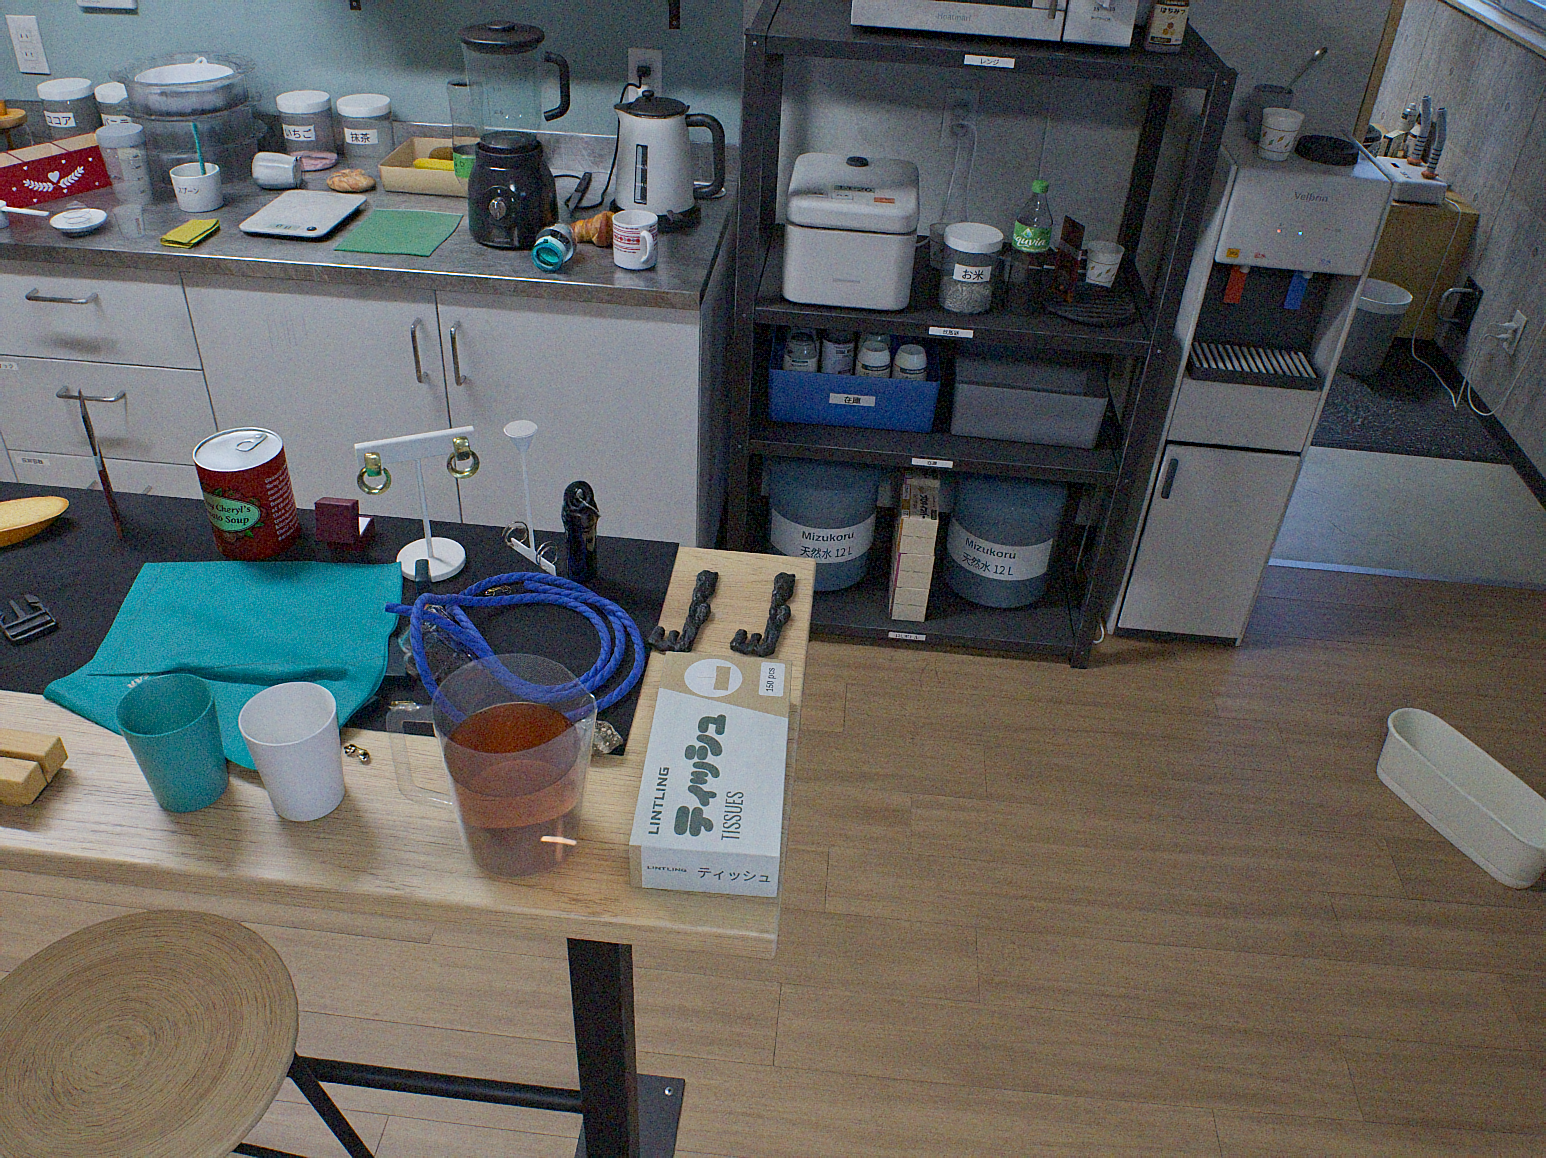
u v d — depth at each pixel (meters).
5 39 2.545
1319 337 2.403
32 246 2.172
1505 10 3.910
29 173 2.294
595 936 0.941
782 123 2.523
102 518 1.315
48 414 2.400
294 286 2.191
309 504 2.475
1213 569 2.613
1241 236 2.191
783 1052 1.889
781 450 2.421
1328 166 2.160
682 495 2.384
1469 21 3.976
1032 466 2.392
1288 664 2.724
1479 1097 1.871
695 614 1.220
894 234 2.173
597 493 2.398
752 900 0.949
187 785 0.969
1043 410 2.405
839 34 1.991
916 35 2.015
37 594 1.203
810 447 2.411
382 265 2.153
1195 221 2.079
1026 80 2.430
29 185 2.303
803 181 2.230
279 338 2.256
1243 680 2.671
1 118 2.417
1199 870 2.227
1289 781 2.424
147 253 2.163
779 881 0.966
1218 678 2.672
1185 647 2.755
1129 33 1.956
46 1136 1.030
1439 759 2.407
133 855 0.950
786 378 2.412
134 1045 1.106
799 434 2.441
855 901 2.134
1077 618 2.728
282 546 1.278
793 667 1.176
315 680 1.107
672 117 2.247
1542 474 3.364
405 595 1.233
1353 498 3.320
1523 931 2.140
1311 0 2.293
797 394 2.432
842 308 2.266
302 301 2.207
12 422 2.419
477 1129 1.760
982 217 2.603
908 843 2.248
